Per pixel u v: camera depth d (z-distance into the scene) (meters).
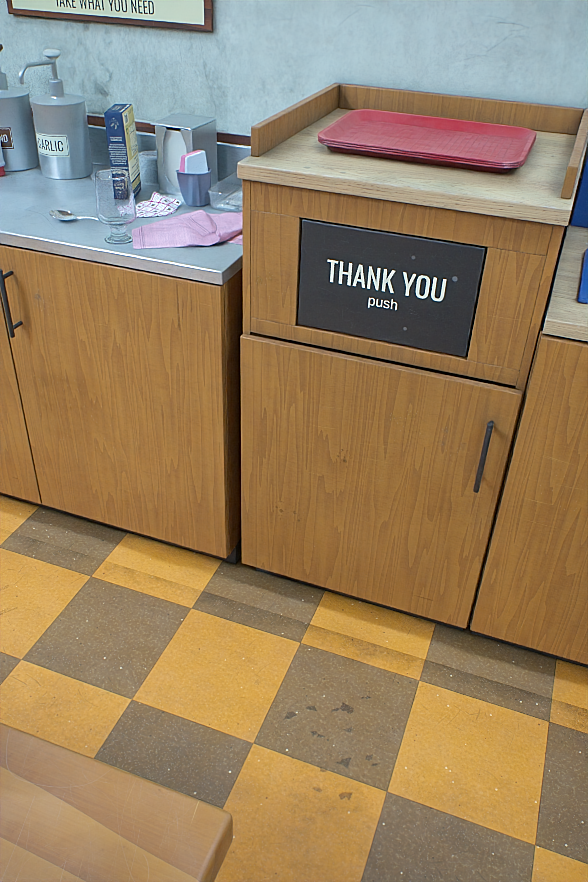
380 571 1.863
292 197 1.456
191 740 1.697
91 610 1.997
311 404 1.672
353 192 1.397
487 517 1.665
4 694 1.778
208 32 1.903
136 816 0.590
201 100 2.001
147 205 1.880
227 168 2.056
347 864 1.487
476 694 1.822
